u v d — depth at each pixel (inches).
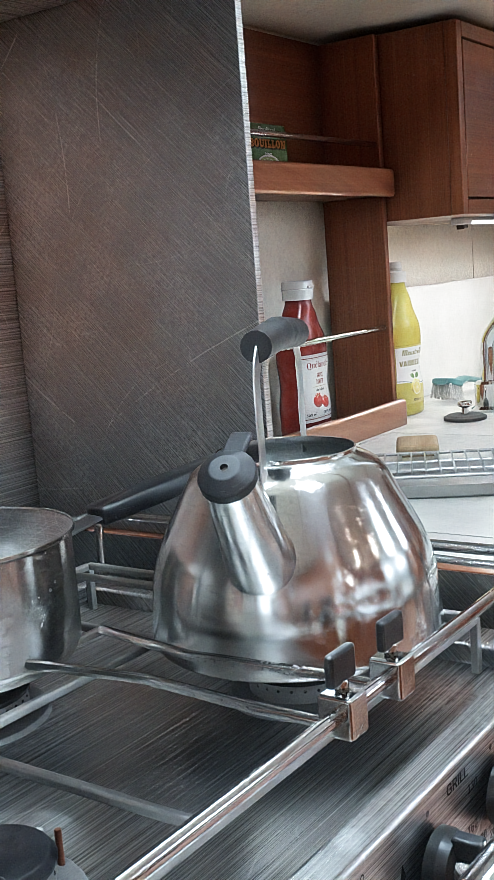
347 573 22.88
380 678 19.52
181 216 34.61
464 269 74.97
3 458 39.45
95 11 35.15
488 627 30.33
